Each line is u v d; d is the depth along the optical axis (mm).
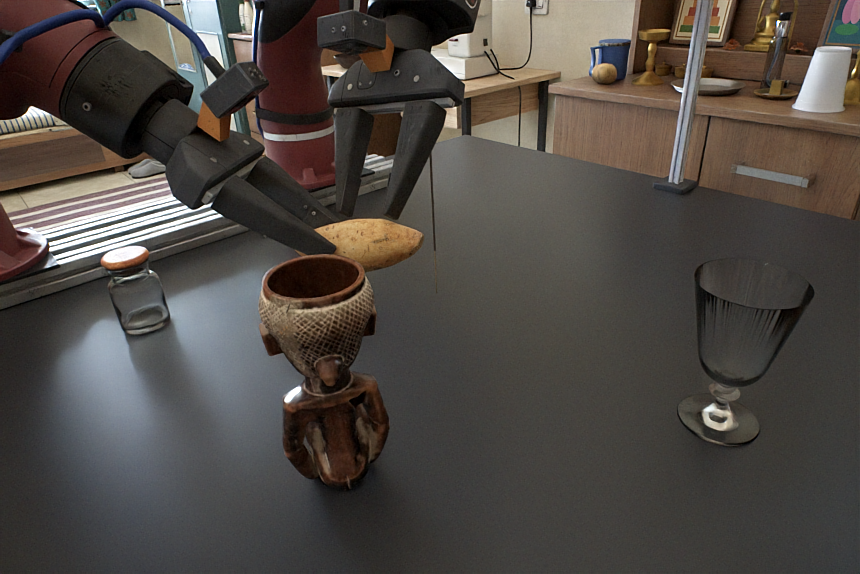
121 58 445
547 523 459
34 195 3538
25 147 3480
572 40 2051
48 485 518
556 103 1638
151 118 459
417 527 461
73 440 568
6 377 666
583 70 2059
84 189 3599
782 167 1244
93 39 439
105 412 604
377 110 535
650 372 621
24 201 3445
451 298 781
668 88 1496
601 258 866
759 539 438
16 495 509
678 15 1691
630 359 643
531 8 2110
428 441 545
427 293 796
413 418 574
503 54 2312
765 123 1241
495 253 898
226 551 450
